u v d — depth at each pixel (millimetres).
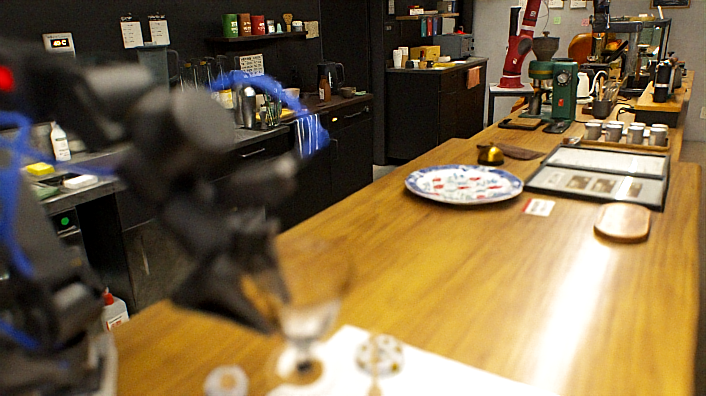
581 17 5541
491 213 1210
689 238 1047
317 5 3675
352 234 1126
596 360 704
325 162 3275
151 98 421
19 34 2099
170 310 863
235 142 428
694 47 5084
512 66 4024
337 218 1215
